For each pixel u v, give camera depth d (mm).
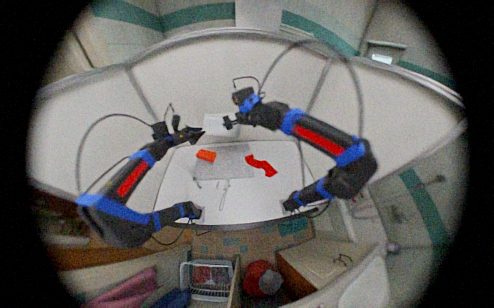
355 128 249
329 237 626
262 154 669
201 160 611
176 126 267
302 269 341
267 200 473
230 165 597
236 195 485
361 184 92
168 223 177
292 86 408
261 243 834
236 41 225
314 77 348
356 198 565
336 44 393
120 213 63
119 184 81
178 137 297
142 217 101
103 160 139
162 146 221
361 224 578
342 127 316
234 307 181
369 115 177
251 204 459
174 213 217
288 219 412
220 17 300
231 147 695
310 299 122
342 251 330
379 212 431
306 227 914
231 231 909
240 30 178
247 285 453
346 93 246
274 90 428
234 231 911
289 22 336
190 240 785
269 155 666
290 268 433
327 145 130
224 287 466
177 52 205
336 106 319
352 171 105
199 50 228
